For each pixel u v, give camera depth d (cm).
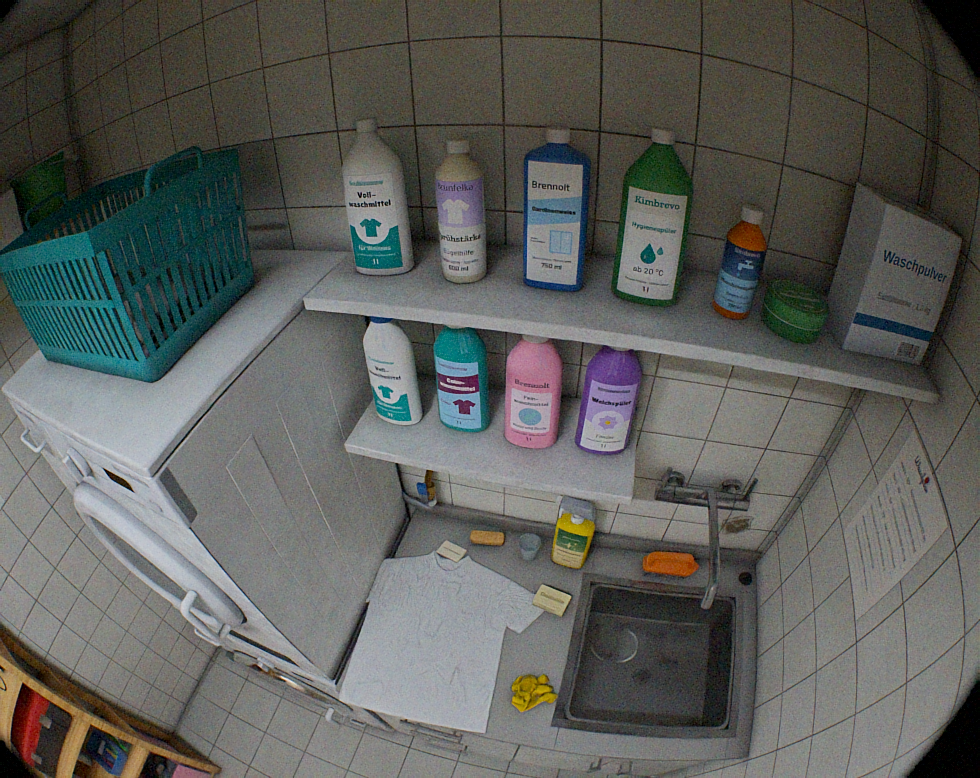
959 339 41.1
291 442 76.7
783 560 97.0
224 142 81.7
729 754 73.1
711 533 85.1
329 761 142.2
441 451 87.9
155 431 50.7
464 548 128.7
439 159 74.8
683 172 52.2
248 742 144.1
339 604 100.2
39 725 53.0
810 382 78.5
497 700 94.1
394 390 87.7
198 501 55.5
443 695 95.2
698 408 90.8
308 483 83.5
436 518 137.0
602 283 69.2
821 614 69.7
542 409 80.9
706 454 97.6
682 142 61.5
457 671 100.1
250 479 66.4
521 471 83.4
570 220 60.2
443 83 66.0
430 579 120.8
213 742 140.5
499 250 79.2
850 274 51.8
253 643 98.5
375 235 69.1
